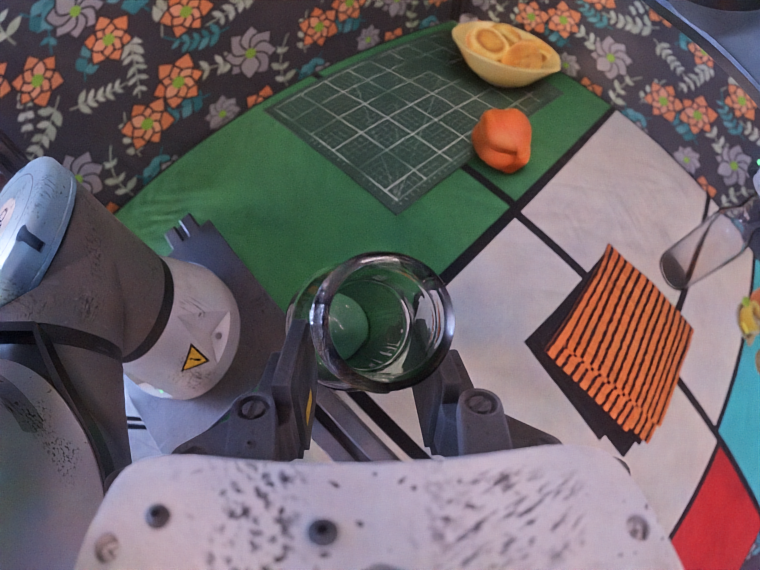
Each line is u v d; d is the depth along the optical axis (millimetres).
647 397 283
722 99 272
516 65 394
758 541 173
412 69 480
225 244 308
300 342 104
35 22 111
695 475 251
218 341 251
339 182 390
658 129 429
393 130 420
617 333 308
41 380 70
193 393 245
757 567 135
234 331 266
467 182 390
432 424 95
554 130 435
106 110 273
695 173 414
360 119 429
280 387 83
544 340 311
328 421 263
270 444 68
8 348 75
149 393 234
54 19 129
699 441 266
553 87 479
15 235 79
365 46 509
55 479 52
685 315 327
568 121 447
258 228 368
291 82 472
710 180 391
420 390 111
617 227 372
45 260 93
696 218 387
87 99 240
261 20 339
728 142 312
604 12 340
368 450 249
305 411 97
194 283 231
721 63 52
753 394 278
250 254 356
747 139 271
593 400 292
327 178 393
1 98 135
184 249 307
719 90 267
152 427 244
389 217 371
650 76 367
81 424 76
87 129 268
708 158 369
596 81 468
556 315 321
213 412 252
